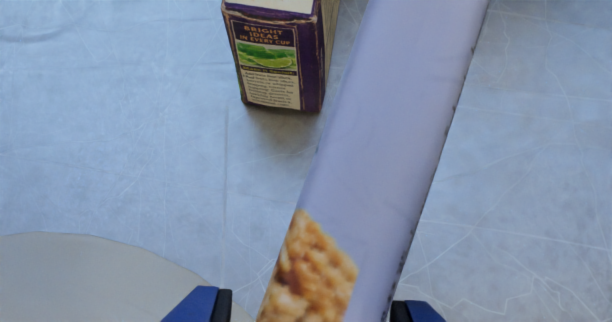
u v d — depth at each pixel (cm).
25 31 36.7
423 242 34.3
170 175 35.1
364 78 13.7
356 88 13.6
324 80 34.2
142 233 34.5
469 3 13.9
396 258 13.4
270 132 35.4
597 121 35.4
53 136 35.5
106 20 36.7
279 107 35.7
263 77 32.9
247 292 33.9
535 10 36.6
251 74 32.8
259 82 33.3
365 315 13.2
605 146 35.1
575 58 36.0
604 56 36.0
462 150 35.1
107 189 35.0
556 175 34.8
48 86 36.1
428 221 34.5
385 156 13.5
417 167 13.5
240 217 34.6
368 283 13.2
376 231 13.4
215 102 35.8
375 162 13.4
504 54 36.1
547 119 35.4
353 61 13.9
